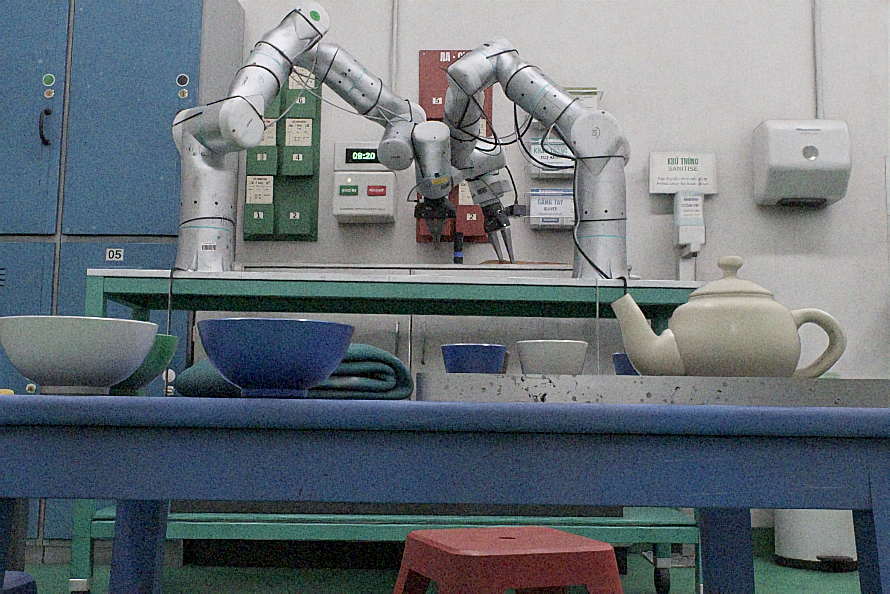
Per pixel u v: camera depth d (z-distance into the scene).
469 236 3.302
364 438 0.682
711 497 0.681
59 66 2.941
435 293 2.159
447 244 3.310
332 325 0.704
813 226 3.268
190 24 2.939
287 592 2.428
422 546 1.336
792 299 3.244
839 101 3.311
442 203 2.761
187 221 2.298
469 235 3.244
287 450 0.681
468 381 0.704
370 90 2.658
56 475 0.677
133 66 2.931
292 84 3.362
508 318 2.798
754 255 3.265
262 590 2.450
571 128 2.472
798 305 3.241
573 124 2.376
